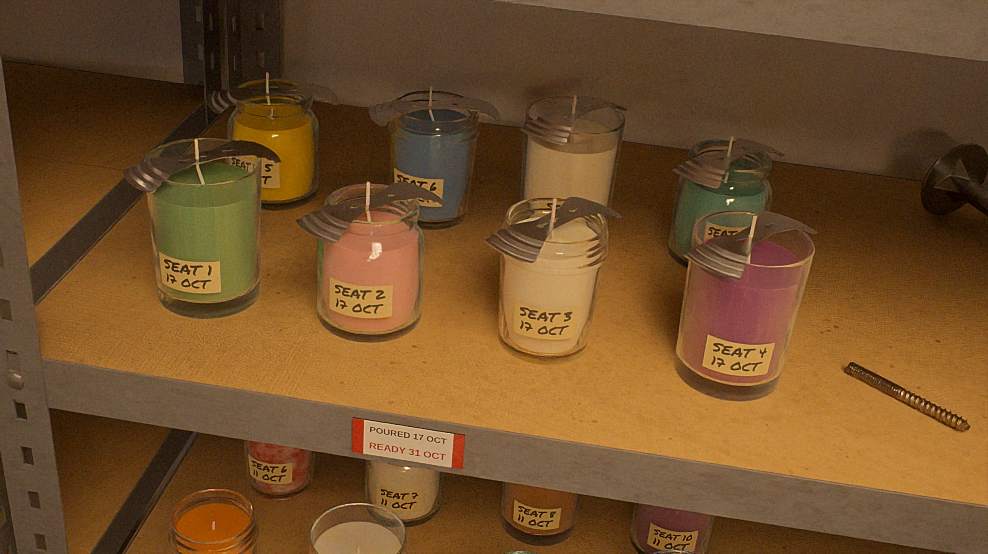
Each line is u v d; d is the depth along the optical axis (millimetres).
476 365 775
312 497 1100
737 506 715
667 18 579
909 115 1101
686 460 705
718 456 711
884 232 994
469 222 952
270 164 918
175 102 1121
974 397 787
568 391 758
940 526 699
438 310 831
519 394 751
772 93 1112
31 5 1186
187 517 950
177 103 1119
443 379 759
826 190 1059
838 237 979
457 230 938
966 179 997
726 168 863
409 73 1159
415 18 1131
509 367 776
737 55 1099
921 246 976
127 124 1068
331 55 1162
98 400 753
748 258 745
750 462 708
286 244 897
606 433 722
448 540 1064
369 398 735
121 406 753
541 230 745
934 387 794
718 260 712
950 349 838
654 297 870
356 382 749
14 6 1189
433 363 774
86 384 748
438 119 928
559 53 1125
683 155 1103
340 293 770
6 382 756
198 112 1116
